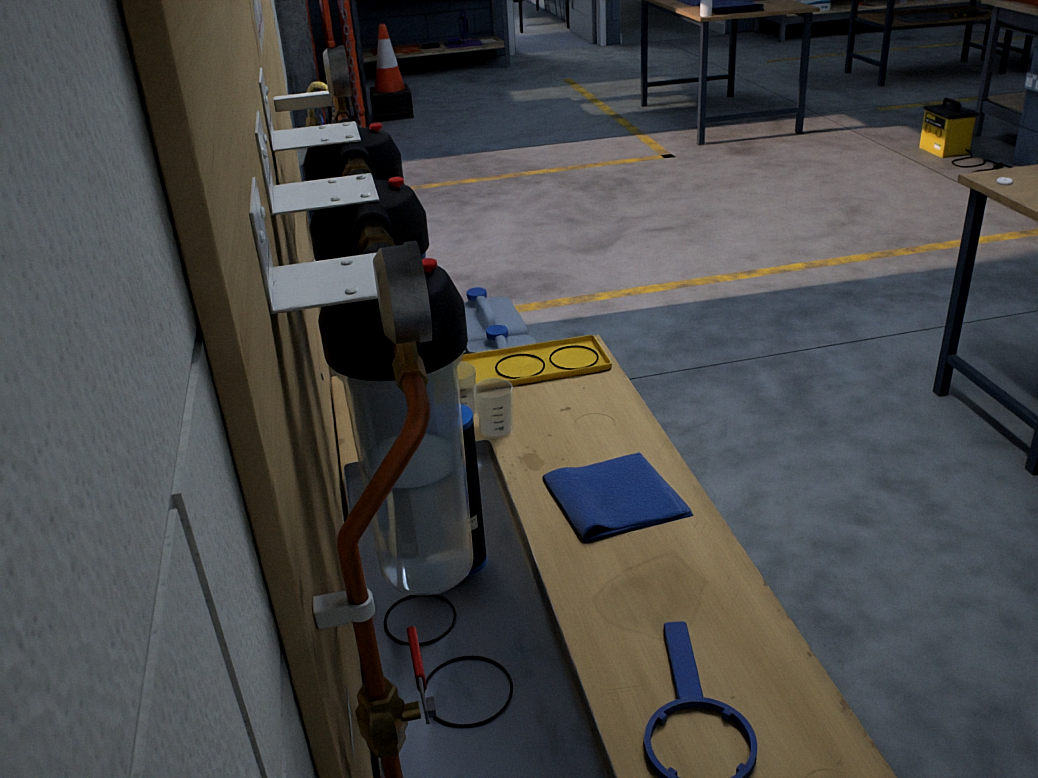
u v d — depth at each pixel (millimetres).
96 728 225
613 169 5738
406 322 606
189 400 432
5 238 219
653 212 5058
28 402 217
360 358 739
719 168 5651
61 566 221
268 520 545
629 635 1224
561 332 3899
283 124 1636
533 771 1048
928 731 2100
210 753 345
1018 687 2189
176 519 357
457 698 1145
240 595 472
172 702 303
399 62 8772
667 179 5522
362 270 768
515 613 1266
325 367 1782
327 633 751
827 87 7257
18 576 194
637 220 4967
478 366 1864
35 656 195
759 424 3225
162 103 422
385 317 606
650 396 3424
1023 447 3021
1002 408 3226
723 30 9325
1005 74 7389
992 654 2282
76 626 224
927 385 3384
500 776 1045
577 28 9615
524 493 1502
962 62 7813
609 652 1201
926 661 2277
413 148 6374
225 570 441
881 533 2699
